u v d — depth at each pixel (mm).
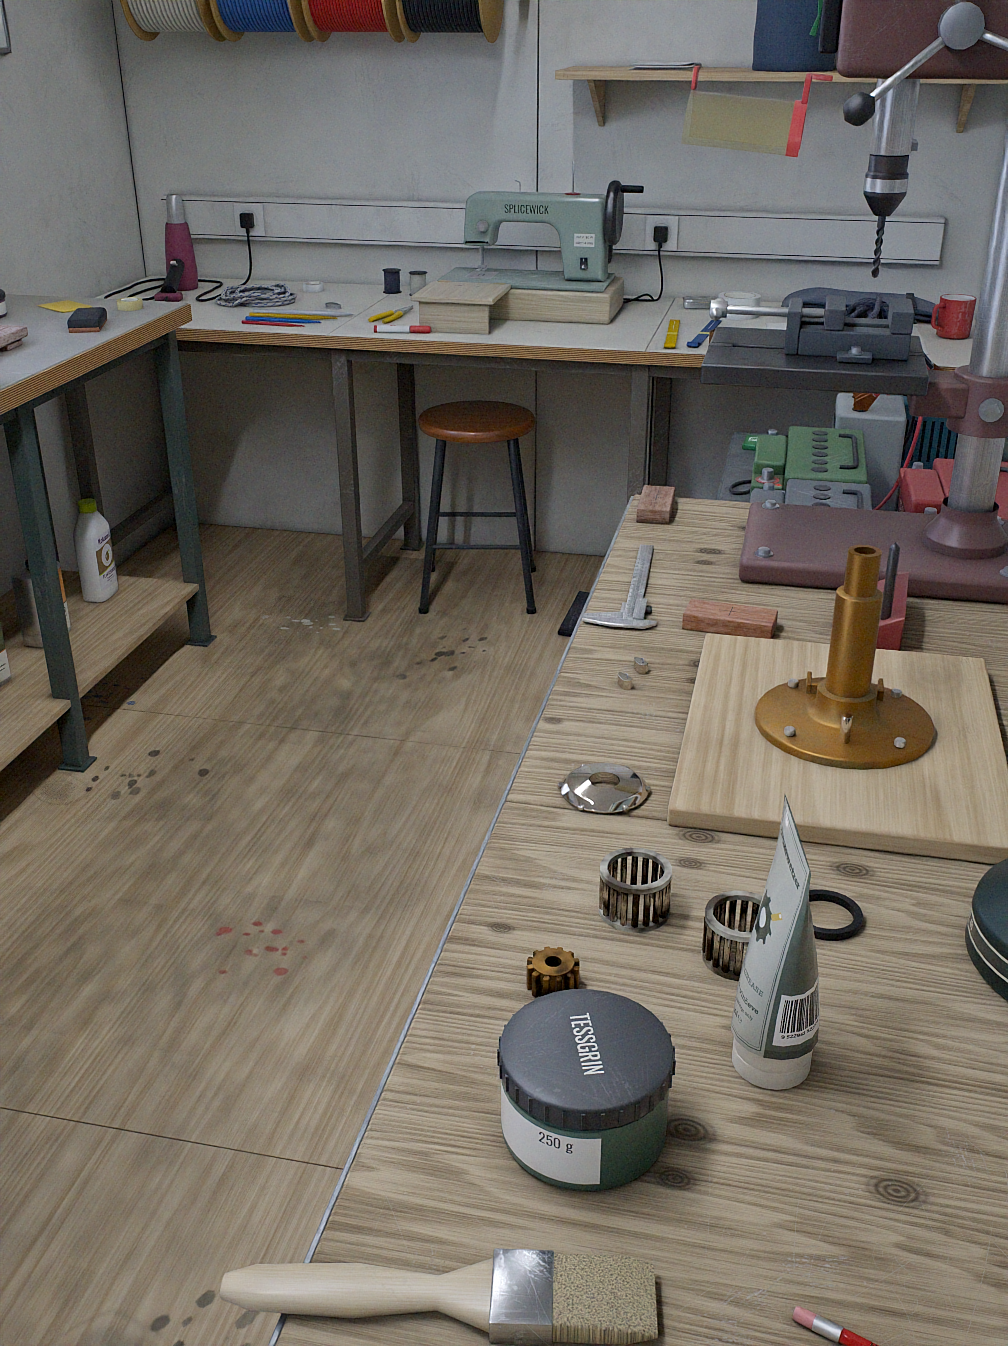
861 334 1353
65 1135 1914
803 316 1389
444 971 862
